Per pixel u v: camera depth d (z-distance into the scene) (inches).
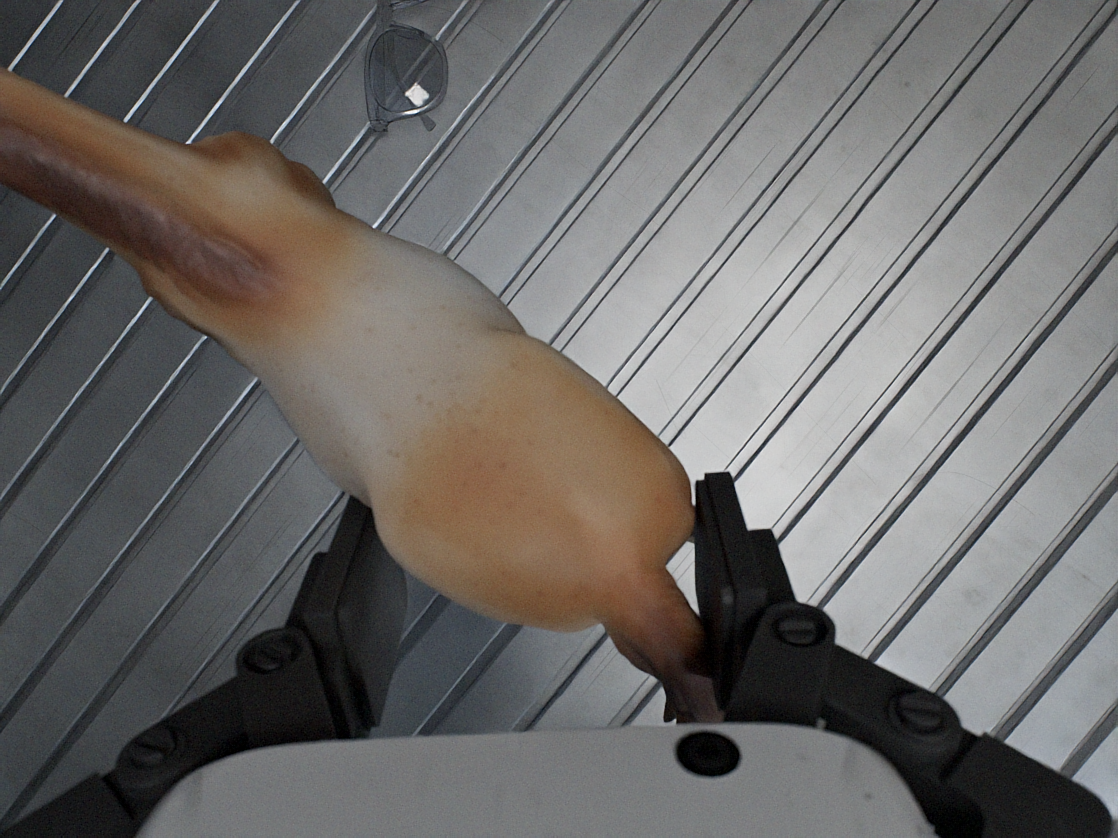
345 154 22.64
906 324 21.41
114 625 23.06
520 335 6.21
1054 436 21.43
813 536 21.57
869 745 5.47
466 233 22.81
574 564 6.05
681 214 21.88
